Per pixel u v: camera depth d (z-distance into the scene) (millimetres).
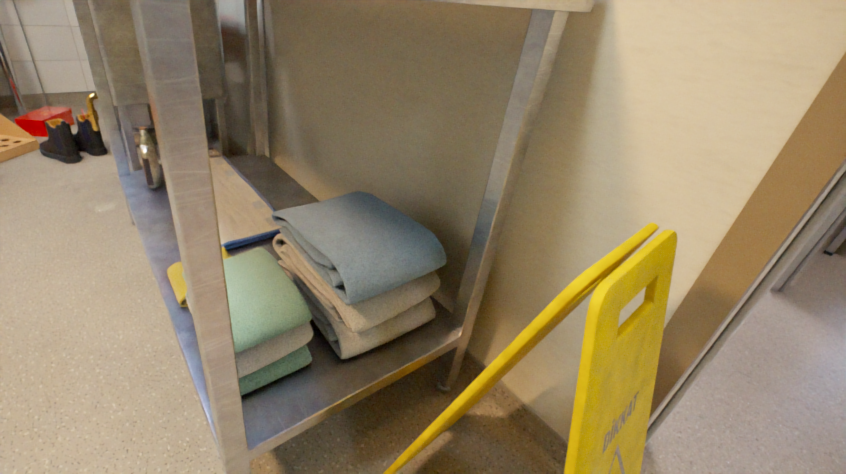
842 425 949
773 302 1350
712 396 995
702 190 508
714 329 531
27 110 2542
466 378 979
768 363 1106
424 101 880
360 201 907
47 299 1120
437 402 925
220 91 1564
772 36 426
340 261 688
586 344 342
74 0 1095
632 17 525
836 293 1422
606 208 611
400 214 859
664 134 527
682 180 522
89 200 1614
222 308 444
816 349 1167
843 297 1404
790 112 428
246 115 1847
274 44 1437
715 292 520
